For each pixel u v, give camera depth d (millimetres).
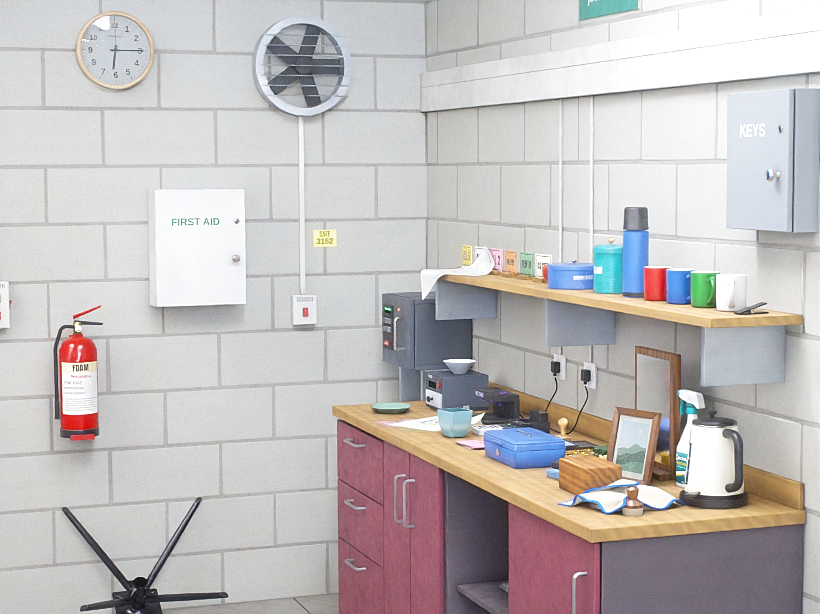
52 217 6281
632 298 4690
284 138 6565
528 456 4754
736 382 4190
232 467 6599
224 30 6448
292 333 6640
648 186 4927
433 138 6696
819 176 4063
